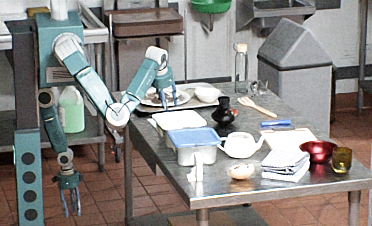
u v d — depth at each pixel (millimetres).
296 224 6051
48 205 6325
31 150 4777
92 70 4494
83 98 7330
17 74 4680
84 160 7031
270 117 4953
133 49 7254
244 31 7614
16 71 4675
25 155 4778
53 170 6860
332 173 4283
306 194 4173
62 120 6793
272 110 5051
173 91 4731
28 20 6937
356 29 7849
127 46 7236
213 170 4320
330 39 7815
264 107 5095
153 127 4826
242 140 4415
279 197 4144
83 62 4472
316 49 6842
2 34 6362
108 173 6807
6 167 6915
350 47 7877
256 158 4447
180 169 4332
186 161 4417
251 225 5408
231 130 4782
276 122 4848
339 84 7939
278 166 4203
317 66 6873
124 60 7259
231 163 4393
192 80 7590
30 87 4707
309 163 4331
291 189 4148
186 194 4090
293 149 4534
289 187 4147
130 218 5466
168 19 6951
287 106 5108
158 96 4774
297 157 4246
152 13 7116
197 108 5085
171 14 7085
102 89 4482
